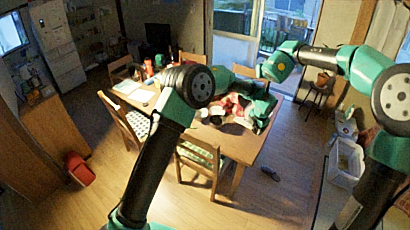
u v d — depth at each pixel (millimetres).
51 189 1272
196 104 378
